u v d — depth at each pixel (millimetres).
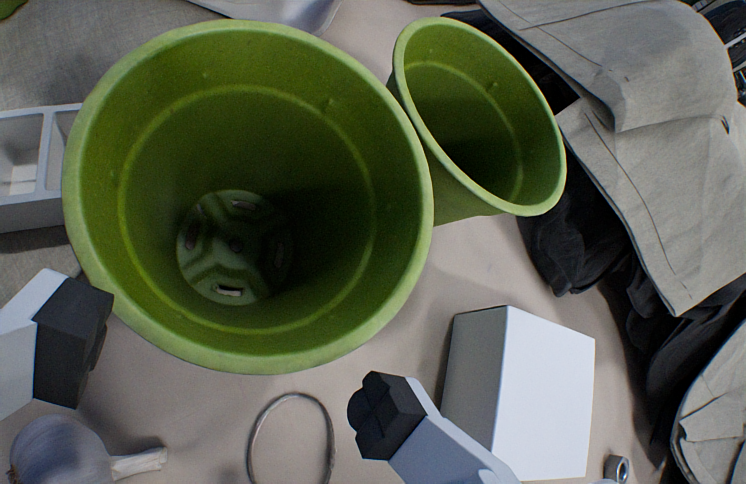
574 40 233
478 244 280
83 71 175
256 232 194
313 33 235
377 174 139
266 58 116
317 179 168
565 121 237
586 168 241
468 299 260
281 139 156
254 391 179
